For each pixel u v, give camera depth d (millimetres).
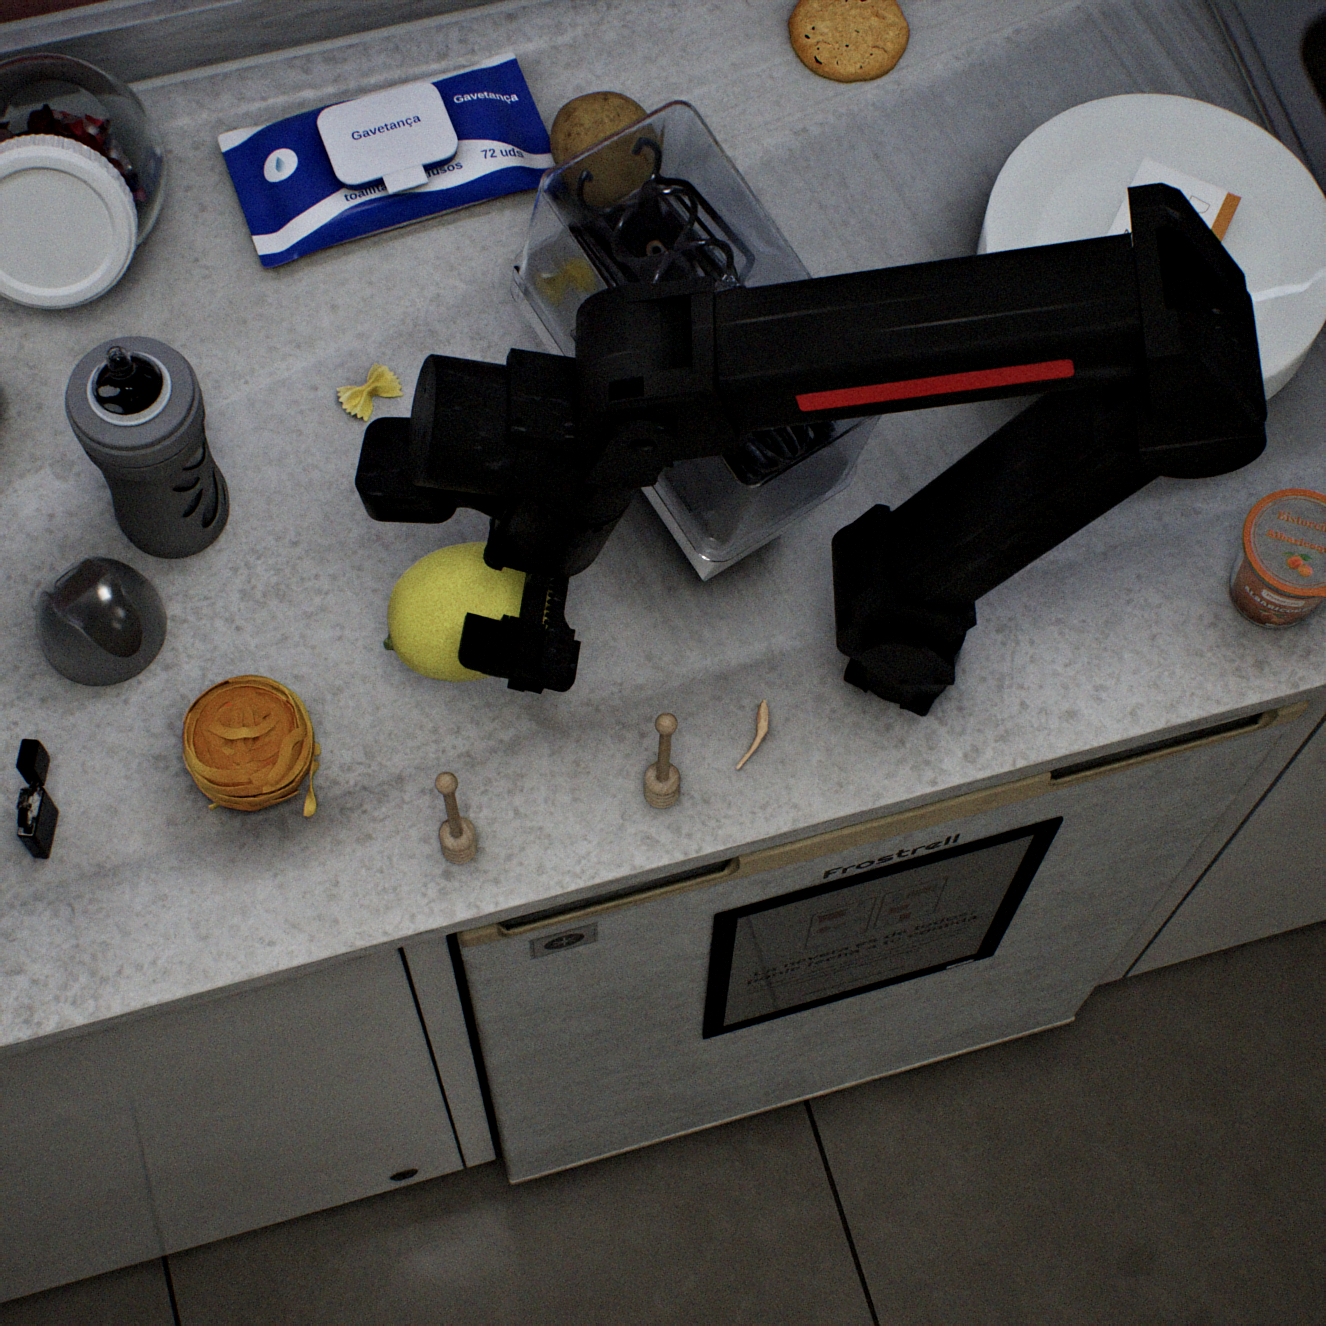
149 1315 2065
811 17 1534
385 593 1378
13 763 1330
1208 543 1408
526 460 1078
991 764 1348
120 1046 1401
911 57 1539
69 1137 1554
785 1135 2145
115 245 1352
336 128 1451
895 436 1429
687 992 1637
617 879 1318
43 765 1276
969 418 1436
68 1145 1572
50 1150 1570
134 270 1458
